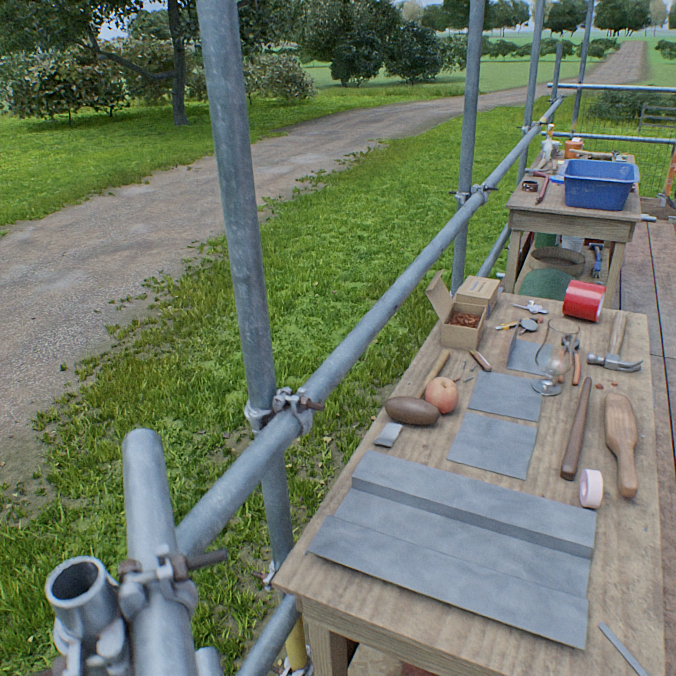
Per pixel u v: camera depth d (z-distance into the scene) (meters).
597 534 0.946
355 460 1.140
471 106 1.890
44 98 32.117
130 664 0.444
